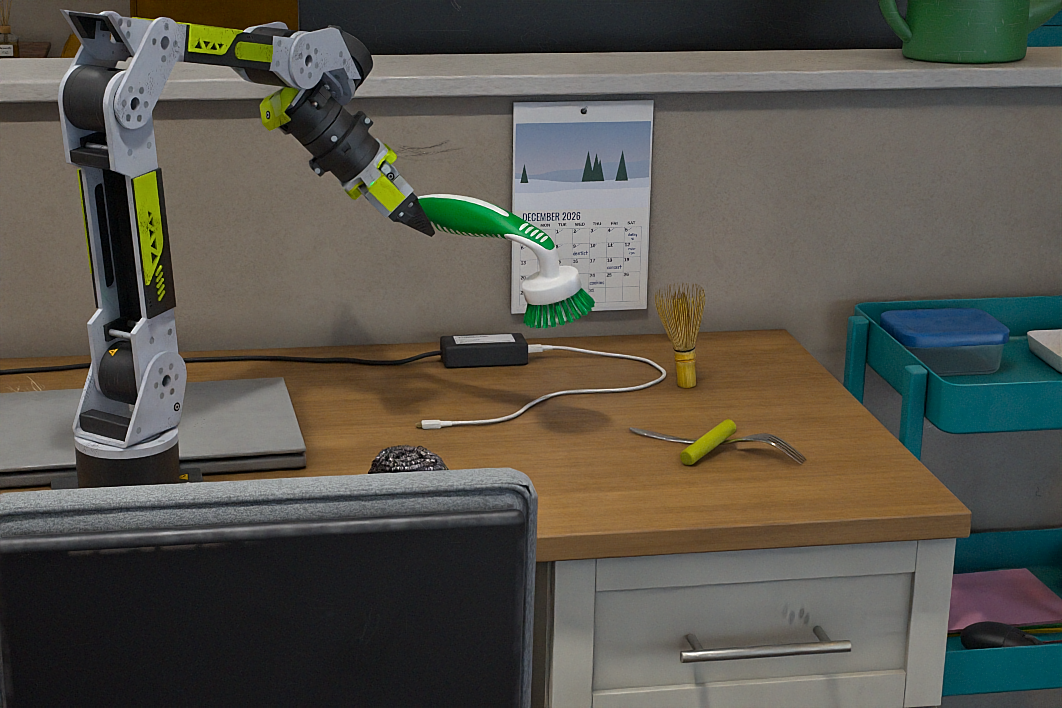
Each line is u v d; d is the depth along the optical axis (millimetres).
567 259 2285
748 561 1813
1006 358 2324
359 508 1445
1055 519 2531
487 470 1472
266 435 1909
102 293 1719
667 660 1841
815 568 1829
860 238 2354
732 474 1896
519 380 2163
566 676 1817
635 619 1820
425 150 2222
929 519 1808
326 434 1985
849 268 2364
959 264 2389
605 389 2125
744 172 2300
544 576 1816
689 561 1802
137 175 1654
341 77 1895
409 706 1492
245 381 2067
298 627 1446
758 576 1820
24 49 5341
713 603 1830
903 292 2388
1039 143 2357
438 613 1463
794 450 1939
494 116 2224
